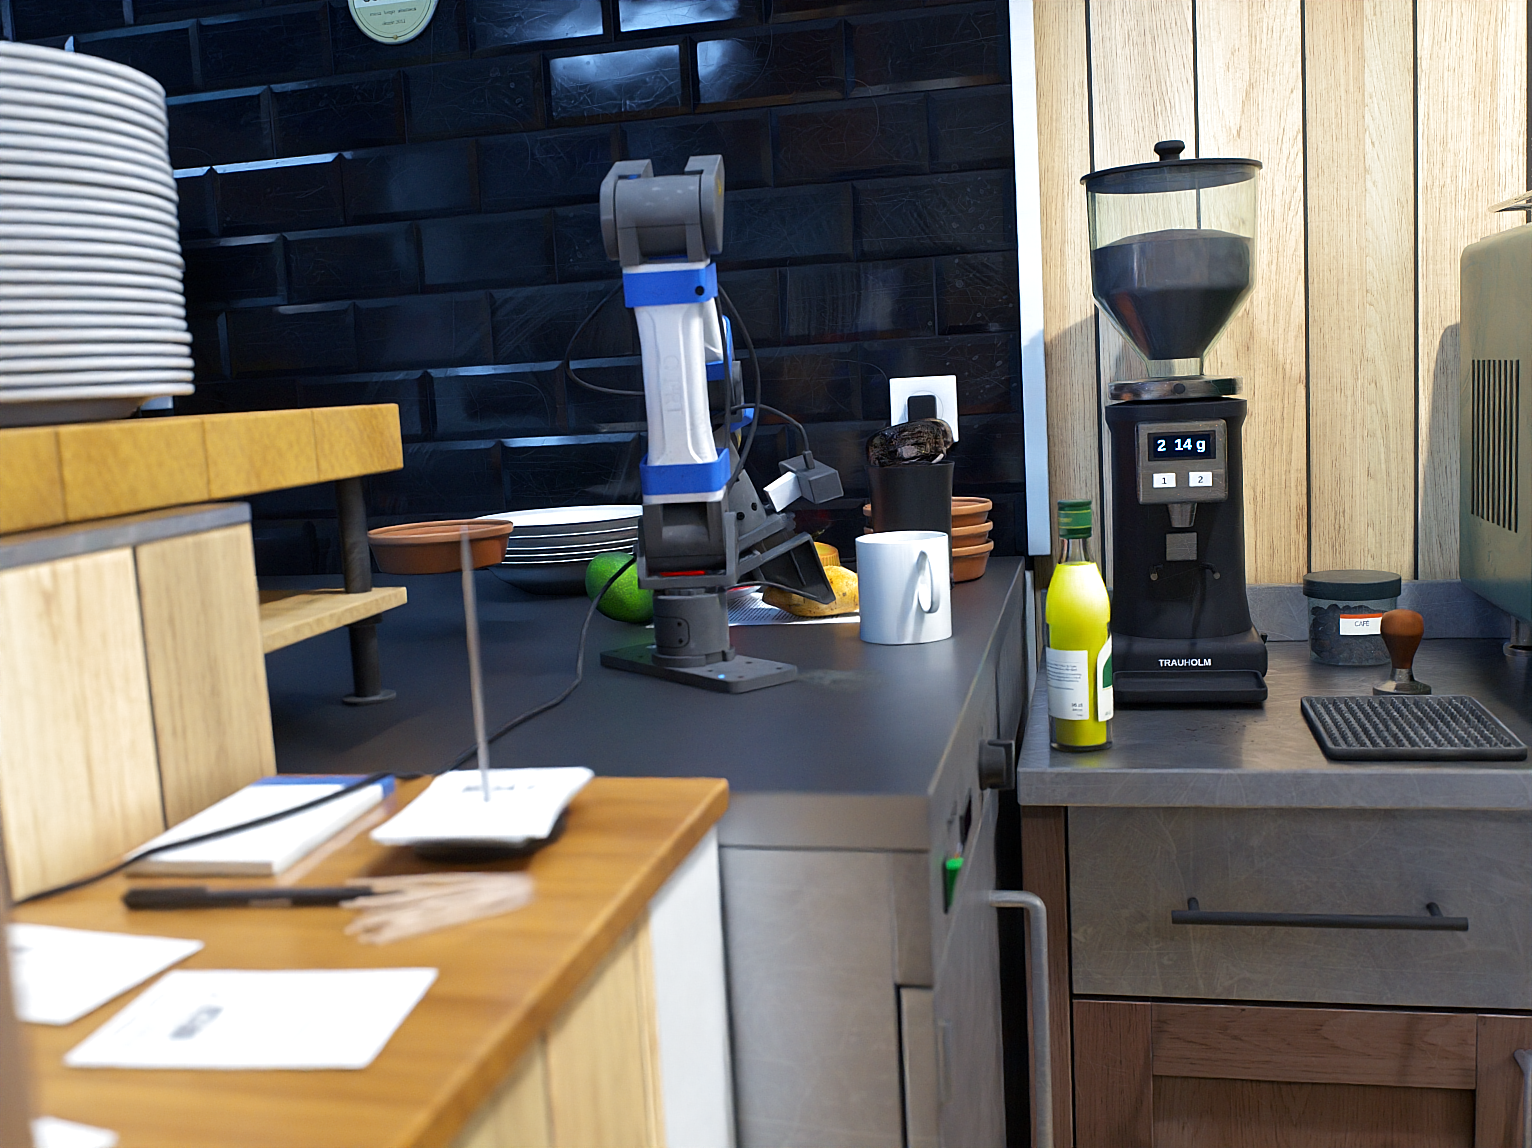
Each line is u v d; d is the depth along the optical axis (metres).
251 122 2.008
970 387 1.838
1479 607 1.706
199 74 2.019
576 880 0.700
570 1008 0.635
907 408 1.829
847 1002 0.876
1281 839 1.269
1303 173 1.715
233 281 2.048
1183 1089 1.329
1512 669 1.545
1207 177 1.484
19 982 0.321
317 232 2.011
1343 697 1.423
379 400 2.024
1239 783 1.241
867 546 1.304
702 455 1.191
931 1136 0.879
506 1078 0.567
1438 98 1.670
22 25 2.069
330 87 1.976
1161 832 1.292
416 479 2.028
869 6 1.801
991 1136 1.205
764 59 1.838
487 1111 0.549
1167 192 1.751
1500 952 1.241
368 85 1.963
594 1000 0.665
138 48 2.031
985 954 1.188
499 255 1.954
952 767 0.959
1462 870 1.238
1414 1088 1.281
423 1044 0.532
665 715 1.080
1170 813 1.288
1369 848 1.253
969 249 1.816
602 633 1.451
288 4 1.977
